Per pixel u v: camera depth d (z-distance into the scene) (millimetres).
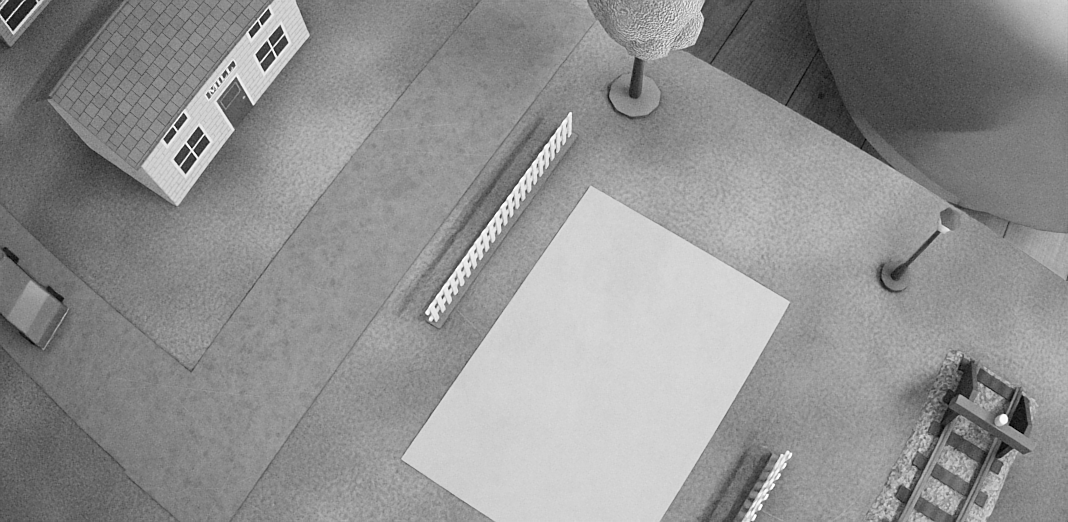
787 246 540
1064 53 761
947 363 510
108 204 559
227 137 571
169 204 557
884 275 528
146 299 535
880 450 495
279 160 566
